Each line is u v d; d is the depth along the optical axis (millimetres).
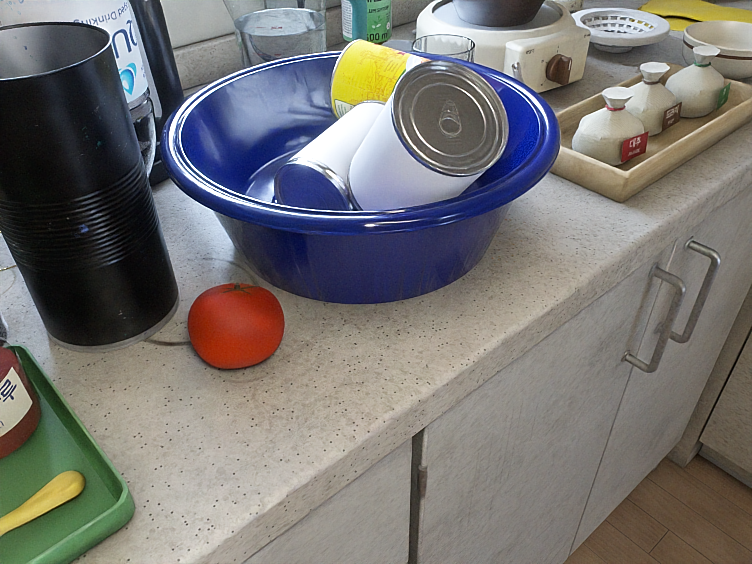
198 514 360
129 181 412
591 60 894
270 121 617
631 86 692
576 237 562
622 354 748
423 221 405
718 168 652
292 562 456
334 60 634
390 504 520
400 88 406
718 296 924
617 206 600
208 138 551
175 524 355
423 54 630
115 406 422
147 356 457
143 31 532
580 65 798
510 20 780
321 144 513
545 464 753
